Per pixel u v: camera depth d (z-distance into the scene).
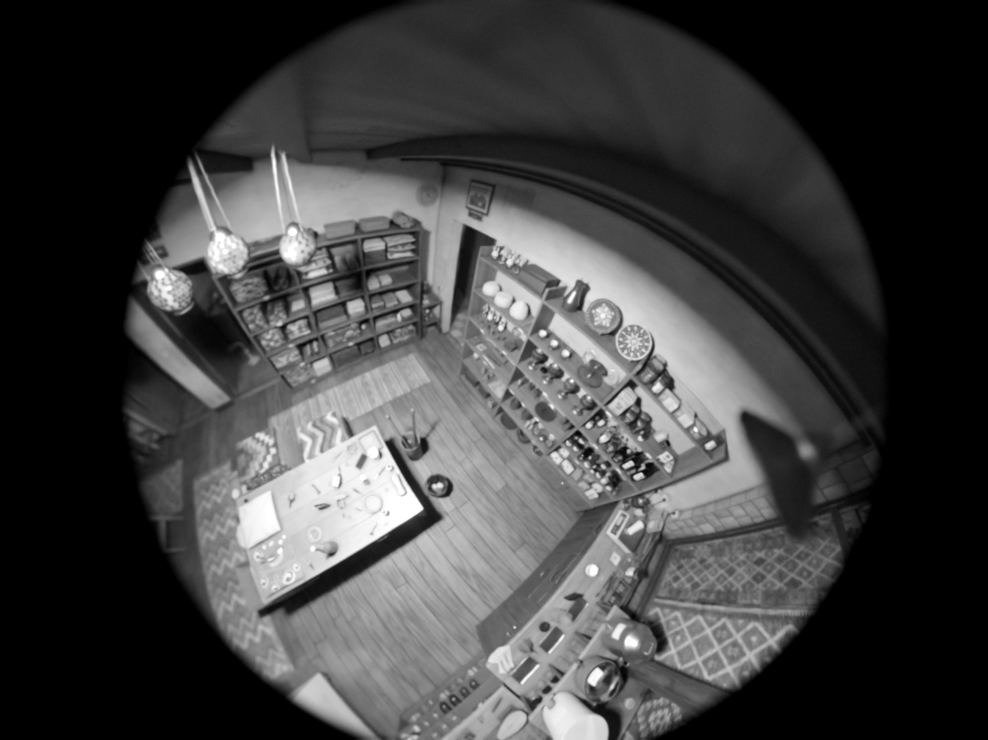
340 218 1.701
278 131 0.131
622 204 0.660
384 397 2.786
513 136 0.478
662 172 0.294
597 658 0.641
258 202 0.954
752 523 0.893
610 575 1.295
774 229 0.181
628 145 0.264
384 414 2.635
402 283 2.604
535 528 2.212
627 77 0.094
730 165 0.136
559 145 0.412
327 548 0.920
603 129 0.243
